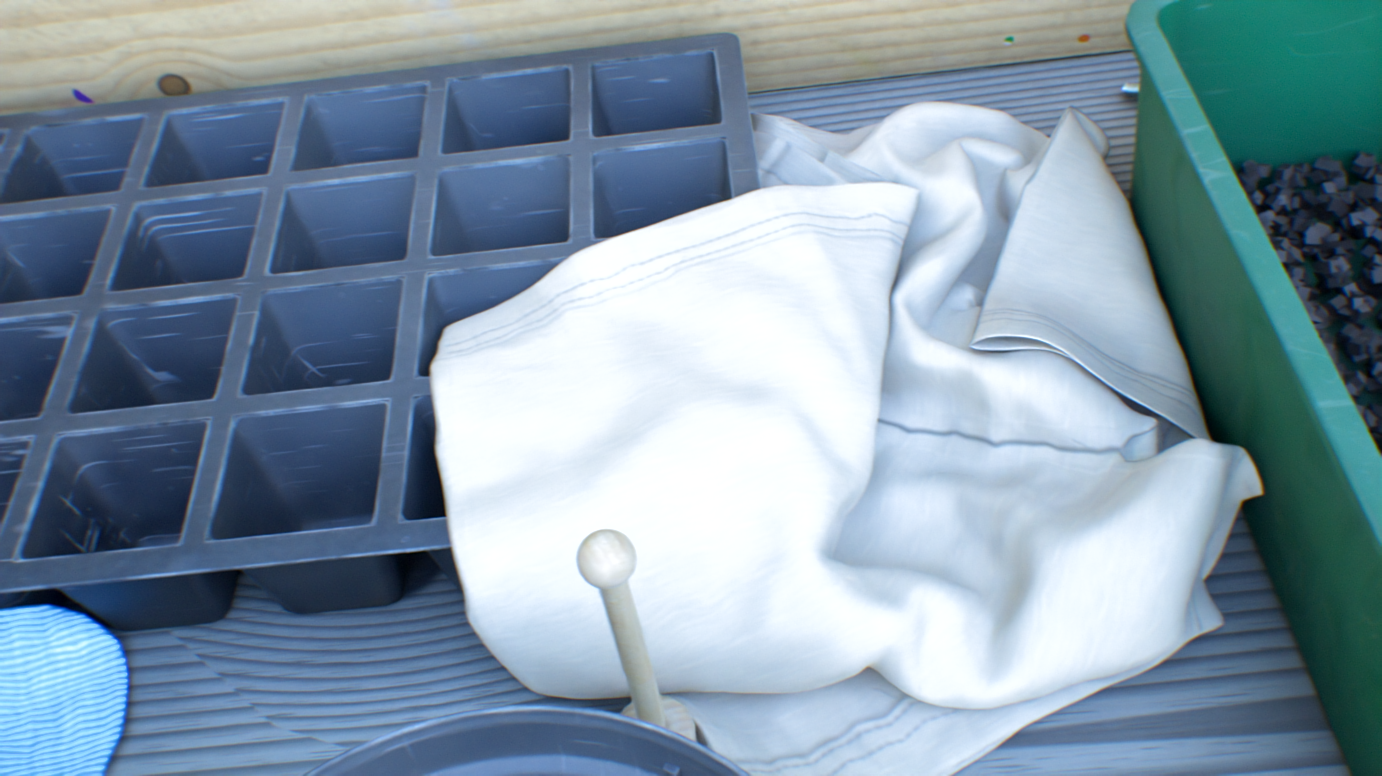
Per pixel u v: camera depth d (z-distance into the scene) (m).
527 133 0.502
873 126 0.503
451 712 0.369
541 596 0.340
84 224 0.460
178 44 0.510
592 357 0.381
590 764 0.243
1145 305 0.417
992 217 0.469
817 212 0.421
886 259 0.422
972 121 0.481
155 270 0.460
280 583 0.375
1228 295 0.364
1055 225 0.440
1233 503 0.369
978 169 0.464
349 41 0.513
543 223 0.468
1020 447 0.392
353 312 0.426
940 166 0.451
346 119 0.495
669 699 0.337
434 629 0.388
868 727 0.352
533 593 0.340
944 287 0.430
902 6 0.515
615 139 0.452
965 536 0.383
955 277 0.432
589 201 0.432
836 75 0.538
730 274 0.396
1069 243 0.437
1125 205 0.441
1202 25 0.414
